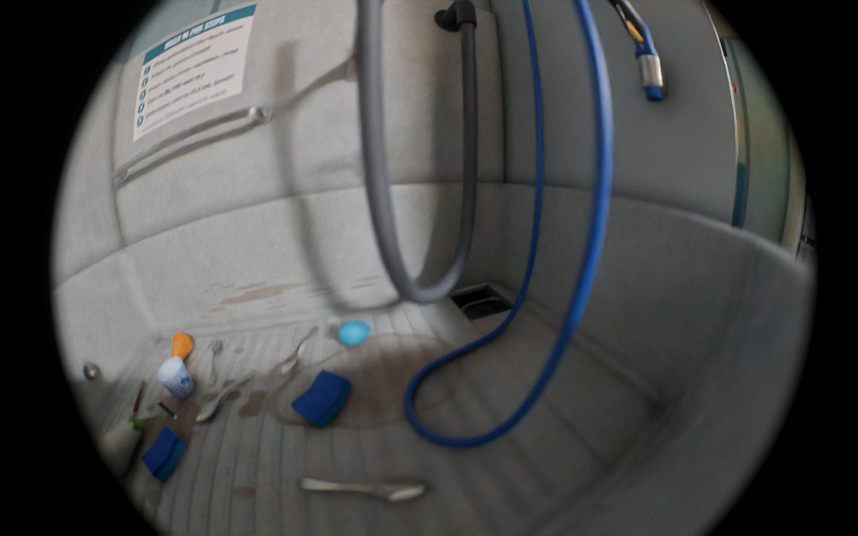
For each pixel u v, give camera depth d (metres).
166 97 0.187
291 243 0.489
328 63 0.379
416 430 0.274
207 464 0.136
